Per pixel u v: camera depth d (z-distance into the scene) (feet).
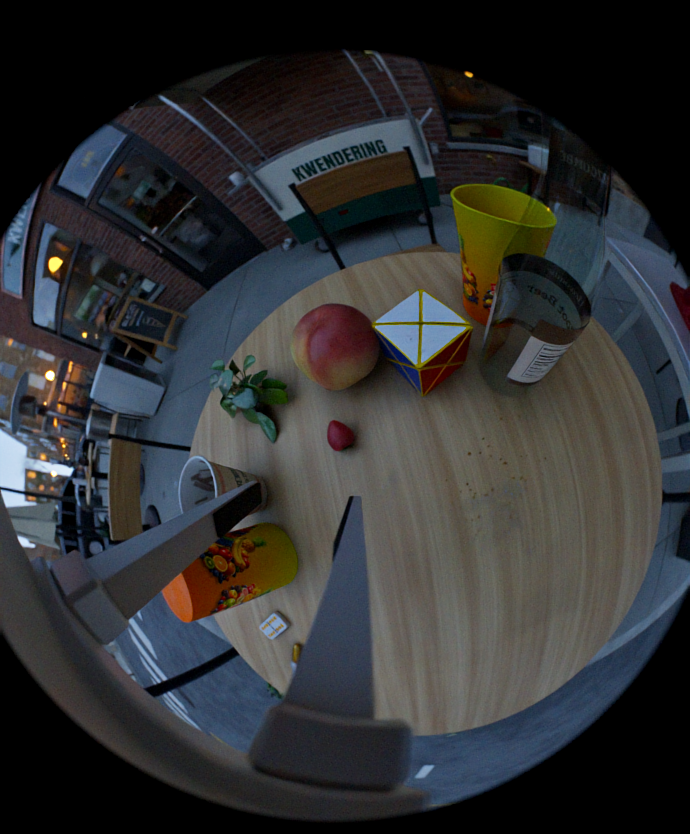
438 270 0.666
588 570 0.275
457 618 0.443
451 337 0.435
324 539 0.670
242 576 0.484
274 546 0.644
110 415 6.089
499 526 0.465
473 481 0.523
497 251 0.283
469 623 0.422
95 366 9.389
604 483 0.313
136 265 4.482
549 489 0.415
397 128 0.997
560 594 0.307
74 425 32.094
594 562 0.270
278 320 0.961
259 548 0.594
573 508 0.362
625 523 0.228
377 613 0.546
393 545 0.580
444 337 0.442
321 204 1.296
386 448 0.645
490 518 0.482
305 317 0.569
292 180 2.283
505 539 0.448
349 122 1.402
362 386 0.714
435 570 0.514
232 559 0.494
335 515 0.671
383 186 1.105
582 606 0.238
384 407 0.670
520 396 0.495
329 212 3.160
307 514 0.711
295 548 0.706
